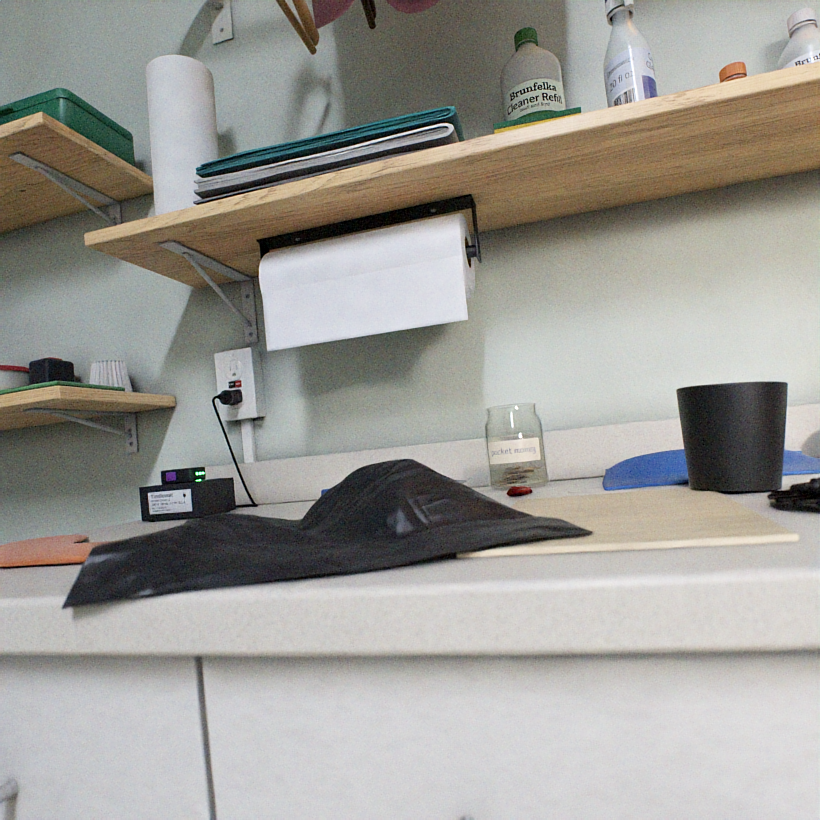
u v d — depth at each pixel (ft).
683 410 1.683
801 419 2.460
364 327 2.492
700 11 2.702
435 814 0.980
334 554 1.180
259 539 1.316
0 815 1.228
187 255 2.768
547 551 1.047
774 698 0.851
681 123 2.054
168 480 2.757
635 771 0.899
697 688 0.879
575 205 2.714
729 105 1.962
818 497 1.204
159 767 1.124
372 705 1.013
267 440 3.244
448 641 0.897
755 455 1.554
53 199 3.409
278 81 3.273
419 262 2.433
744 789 0.858
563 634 0.853
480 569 0.984
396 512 1.408
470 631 0.888
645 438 2.622
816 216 2.562
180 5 3.459
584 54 2.837
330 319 2.534
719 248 2.664
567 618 0.852
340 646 0.943
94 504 3.544
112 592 1.055
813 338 2.557
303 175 2.464
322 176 2.295
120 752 1.148
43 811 1.197
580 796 0.919
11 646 1.122
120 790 1.147
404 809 0.994
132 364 3.491
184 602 1.021
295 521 1.880
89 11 3.640
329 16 2.353
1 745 1.229
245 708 1.077
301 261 2.570
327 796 1.031
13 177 3.114
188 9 3.443
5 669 1.229
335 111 3.178
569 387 2.827
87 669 1.173
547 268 2.865
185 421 3.385
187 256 2.771
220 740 1.090
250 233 2.654
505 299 2.916
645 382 2.737
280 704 1.059
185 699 1.111
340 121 3.169
